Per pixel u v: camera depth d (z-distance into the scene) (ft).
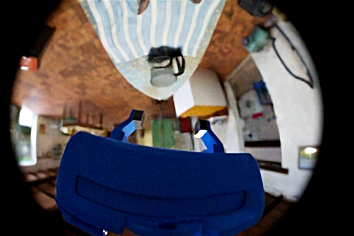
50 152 8.428
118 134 0.289
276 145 5.179
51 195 2.796
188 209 0.169
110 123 17.814
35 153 5.796
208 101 4.857
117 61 1.102
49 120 9.246
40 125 7.346
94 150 0.219
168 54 1.135
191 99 4.693
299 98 1.672
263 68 3.212
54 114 8.353
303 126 1.554
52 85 3.952
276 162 2.979
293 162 1.822
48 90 4.165
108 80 5.492
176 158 0.243
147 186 0.191
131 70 1.347
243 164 0.242
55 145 10.267
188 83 4.843
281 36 1.584
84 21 1.741
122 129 0.307
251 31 2.501
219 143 0.314
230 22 2.381
